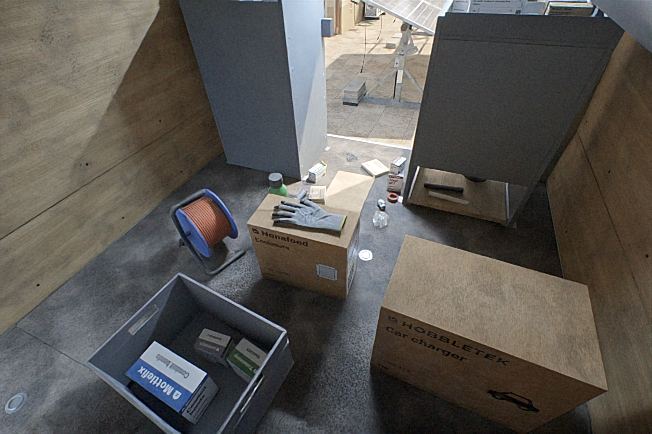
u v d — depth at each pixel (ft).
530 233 4.214
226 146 5.470
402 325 2.251
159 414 2.699
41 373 3.089
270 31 3.777
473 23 2.944
